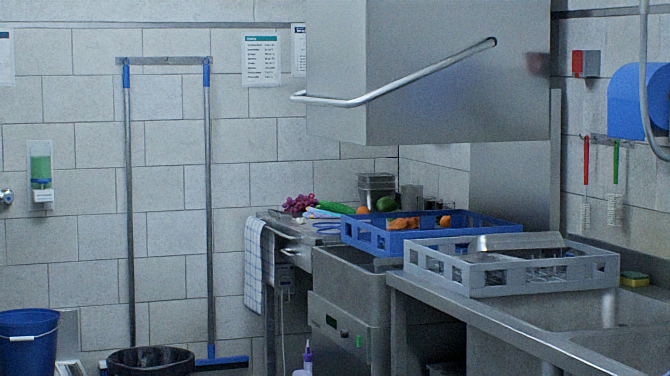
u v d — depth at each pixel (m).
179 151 5.339
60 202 5.193
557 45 4.238
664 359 3.117
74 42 5.145
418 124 3.996
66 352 5.259
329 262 4.392
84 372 5.063
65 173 5.188
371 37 3.912
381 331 4.025
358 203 5.638
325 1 4.267
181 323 5.420
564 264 3.595
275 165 5.489
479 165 4.694
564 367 2.876
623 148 3.869
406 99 3.974
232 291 5.482
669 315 3.410
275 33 5.424
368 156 5.631
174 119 5.319
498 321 3.205
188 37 5.302
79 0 5.134
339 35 4.142
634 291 3.596
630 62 3.811
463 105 4.042
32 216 5.161
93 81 5.187
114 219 5.276
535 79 4.120
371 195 5.444
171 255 5.378
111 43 5.196
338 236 4.568
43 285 5.205
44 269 5.200
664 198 3.668
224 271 5.461
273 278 5.170
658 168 3.691
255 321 5.532
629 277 3.659
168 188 5.340
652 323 3.491
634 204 3.823
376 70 3.929
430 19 3.973
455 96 4.029
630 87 3.446
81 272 5.252
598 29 3.981
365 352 4.028
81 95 5.177
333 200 5.596
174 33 5.280
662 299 3.474
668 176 3.644
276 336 5.573
